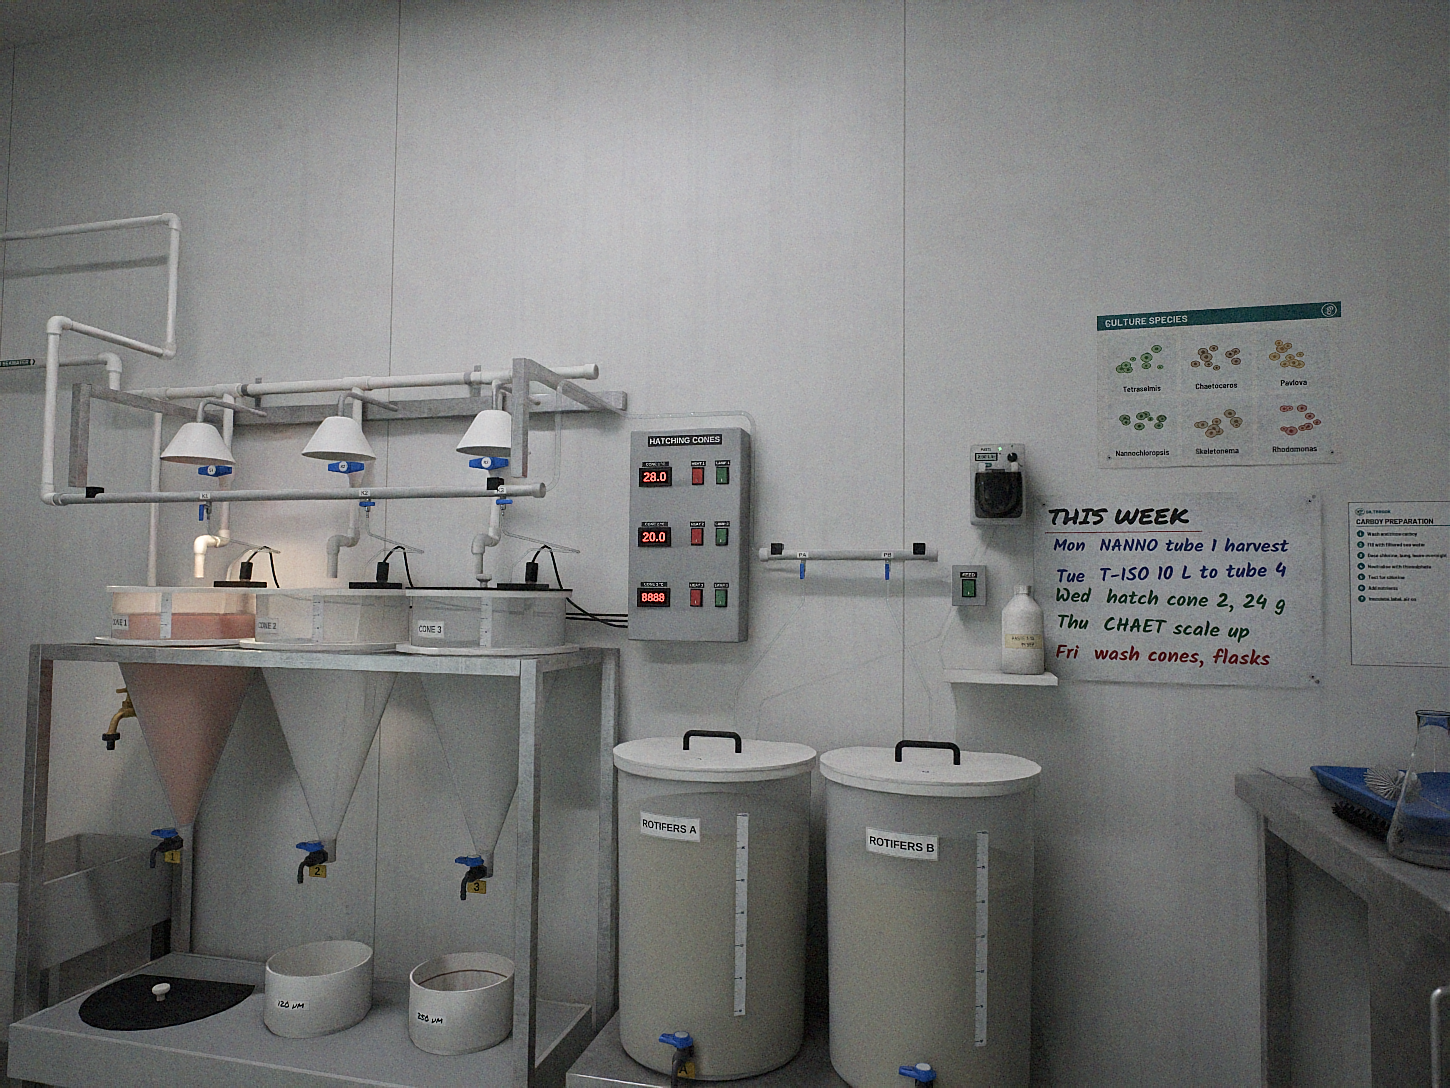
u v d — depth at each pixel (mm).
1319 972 1705
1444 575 1684
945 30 1957
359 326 2281
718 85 2078
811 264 2005
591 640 2091
